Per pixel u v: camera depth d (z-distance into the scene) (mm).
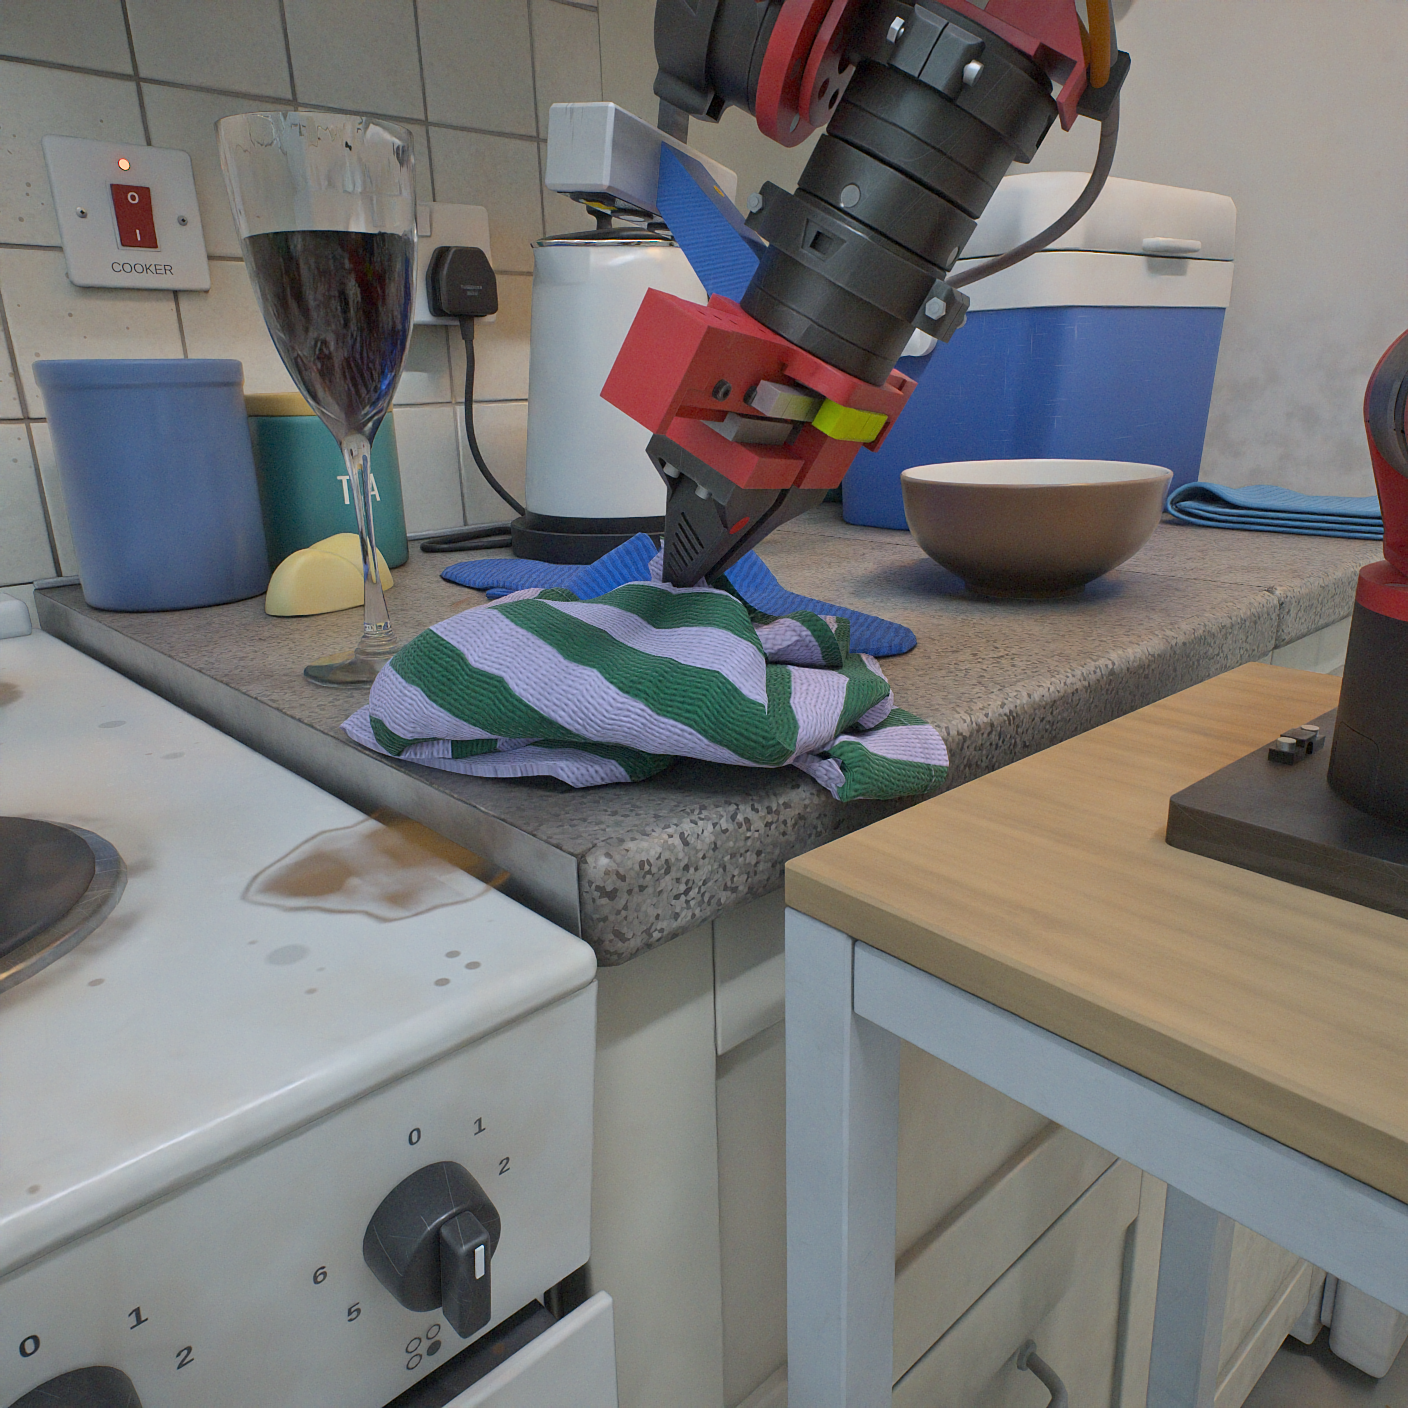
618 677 343
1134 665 517
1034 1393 674
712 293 374
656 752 349
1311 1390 1166
